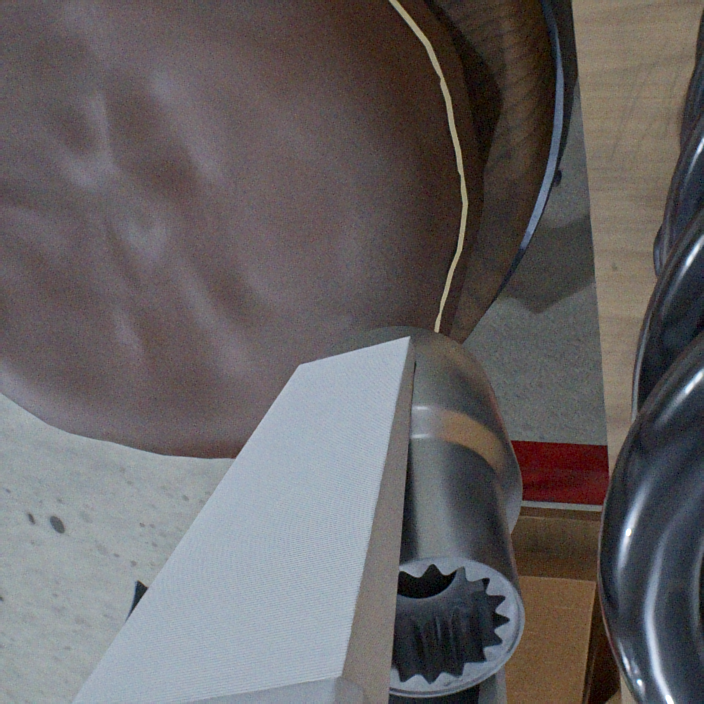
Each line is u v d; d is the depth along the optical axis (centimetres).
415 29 52.6
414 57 52.8
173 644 10.7
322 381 15.5
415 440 15.4
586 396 145.4
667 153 43.1
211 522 12.8
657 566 13.0
